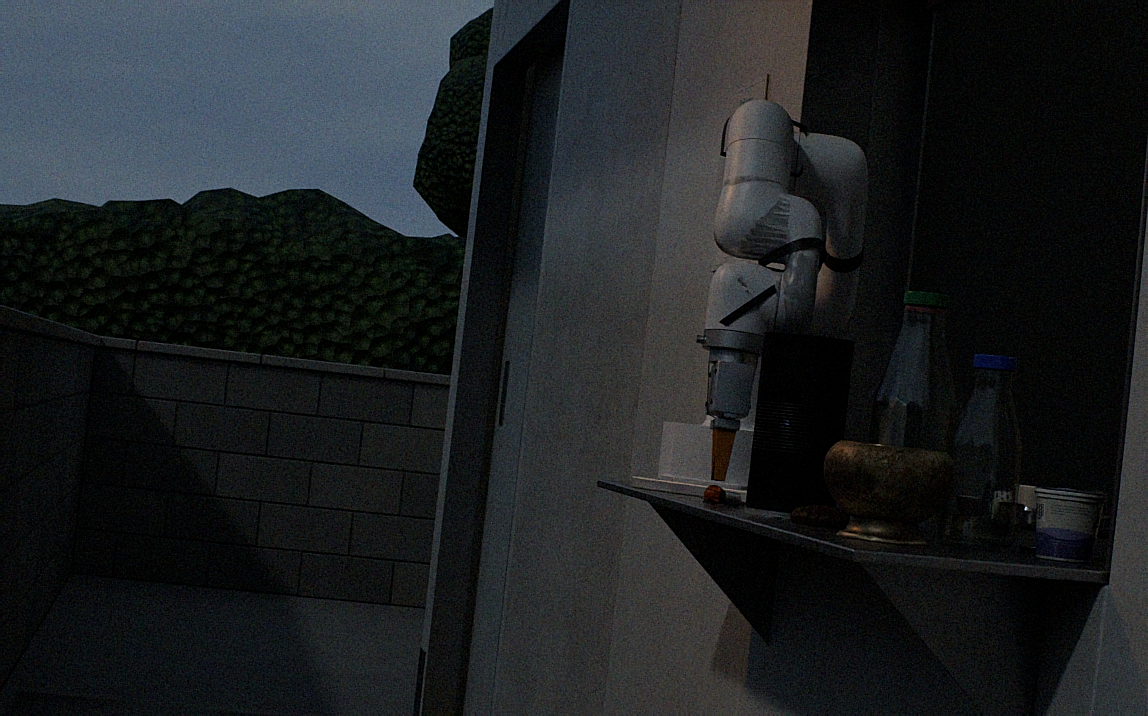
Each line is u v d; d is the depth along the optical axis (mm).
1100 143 2955
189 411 9387
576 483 4114
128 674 6500
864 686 2293
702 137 3379
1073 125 2946
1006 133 2924
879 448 1817
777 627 2650
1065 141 2943
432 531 9614
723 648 2895
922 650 2129
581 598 3932
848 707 2337
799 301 2272
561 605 4123
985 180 2918
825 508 2023
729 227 2310
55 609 7910
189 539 9393
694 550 2652
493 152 6155
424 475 9606
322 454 9511
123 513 9326
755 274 2278
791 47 2900
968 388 2911
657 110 3754
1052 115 2939
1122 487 1710
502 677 4733
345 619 8790
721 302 2277
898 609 1803
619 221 3987
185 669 6767
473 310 6142
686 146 3488
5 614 5800
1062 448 2941
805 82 2807
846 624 2381
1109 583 1713
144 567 9344
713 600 2979
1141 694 1628
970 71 2914
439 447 9621
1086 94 2950
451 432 6143
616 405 3816
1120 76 2962
